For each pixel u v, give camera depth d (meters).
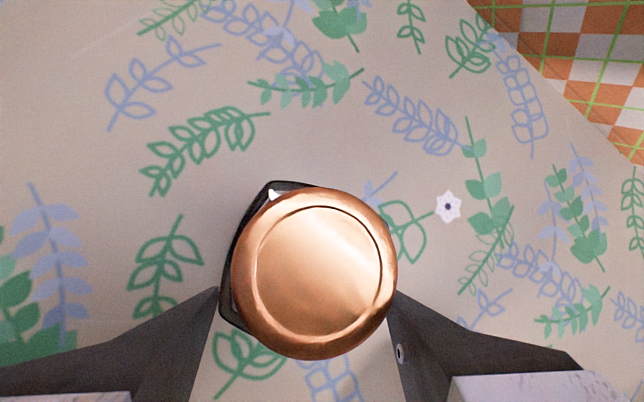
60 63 0.184
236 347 0.189
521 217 0.256
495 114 0.263
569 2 0.226
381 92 0.238
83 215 0.177
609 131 0.287
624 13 0.212
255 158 0.207
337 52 0.233
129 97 0.192
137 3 0.200
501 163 0.258
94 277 0.175
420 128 0.242
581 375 0.071
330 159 0.220
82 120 0.183
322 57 0.229
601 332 0.262
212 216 0.195
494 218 0.249
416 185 0.235
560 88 0.282
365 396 0.205
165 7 0.204
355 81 0.233
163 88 0.197
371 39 0.242
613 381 0.259
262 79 0.215
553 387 0.067
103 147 0.184
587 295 0.263
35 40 0.183
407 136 0.239
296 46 0.225
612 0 0.211
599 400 0.065
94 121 0.185
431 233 0.233
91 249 0.176
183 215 0.191
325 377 0.200
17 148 0.173
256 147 0.208
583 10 0.225
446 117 0.250
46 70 0.182
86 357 0.072
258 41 0.218
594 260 0.270
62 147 0.179
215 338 0.187
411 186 0.234
